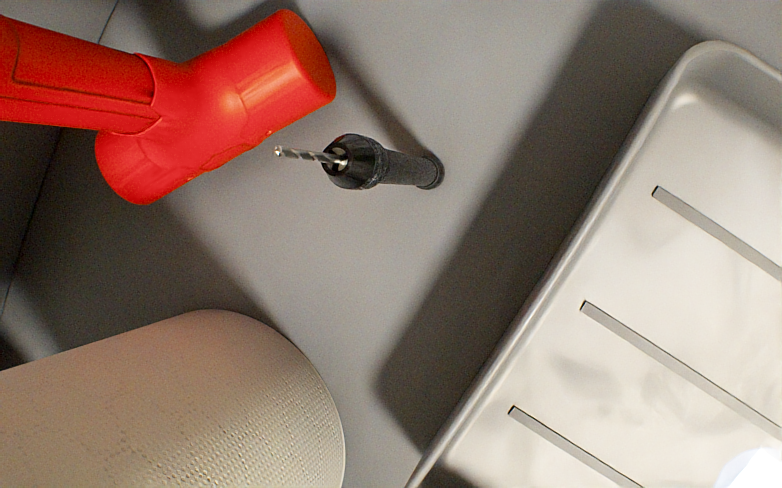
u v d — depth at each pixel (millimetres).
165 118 167
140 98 154
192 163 201
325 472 207
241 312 234
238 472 157
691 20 179
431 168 192
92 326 258
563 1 190
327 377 226
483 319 208
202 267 237
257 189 227
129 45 240
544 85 195
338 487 226
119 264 250
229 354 196
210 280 237
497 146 201
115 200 248
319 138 219
